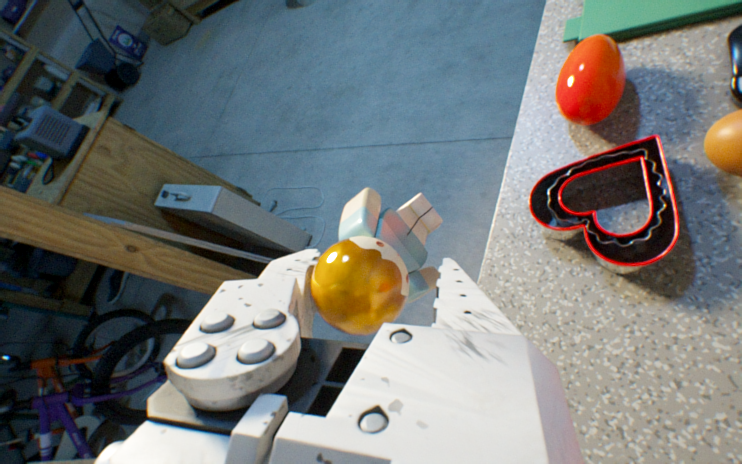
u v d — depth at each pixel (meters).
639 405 0.230
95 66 4.584
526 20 1.602
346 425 0.052
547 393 0.059
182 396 0.065
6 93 4.063
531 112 0.351
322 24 2.622
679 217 0.255
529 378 0.059
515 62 1.550
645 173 0.254
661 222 0.254
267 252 1.995
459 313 0.092
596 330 0.257
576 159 0.310
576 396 0.249
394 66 1.990
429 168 1.592
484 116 1.534
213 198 1.450
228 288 0.087
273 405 0.058
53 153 1.559
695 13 0.291
